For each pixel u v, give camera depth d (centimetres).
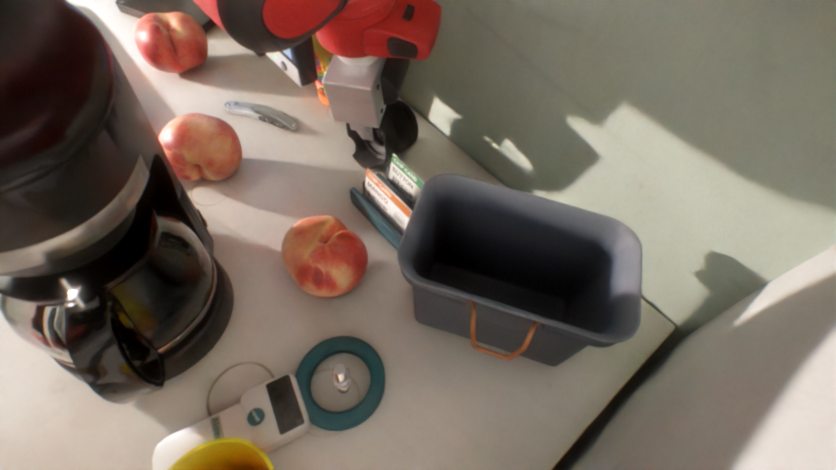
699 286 48.8
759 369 26.4
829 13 31.8
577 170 53.3
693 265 48.0
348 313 51.7
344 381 43.5
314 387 46.8
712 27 35.9
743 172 39.5
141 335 38.7
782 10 32.9
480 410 46.6
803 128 35.2
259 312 51.1
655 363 56.1
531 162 58.5
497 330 46.1
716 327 44.4
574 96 48.4
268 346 49.0
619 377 49.6
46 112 26.8
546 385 48.5
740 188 40.4
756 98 36.1
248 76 74.3
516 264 51.5
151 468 42.2
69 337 32.8
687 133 41.3
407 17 45.3
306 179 62.7
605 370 49.9
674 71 39.4
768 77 35.0
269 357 48.3
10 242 27.3
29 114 26.6
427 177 64.4
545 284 52.6
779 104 35.4
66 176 26.3
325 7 37.7
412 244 42.0
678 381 38.8
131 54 75.2
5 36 29.9
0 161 24.7
